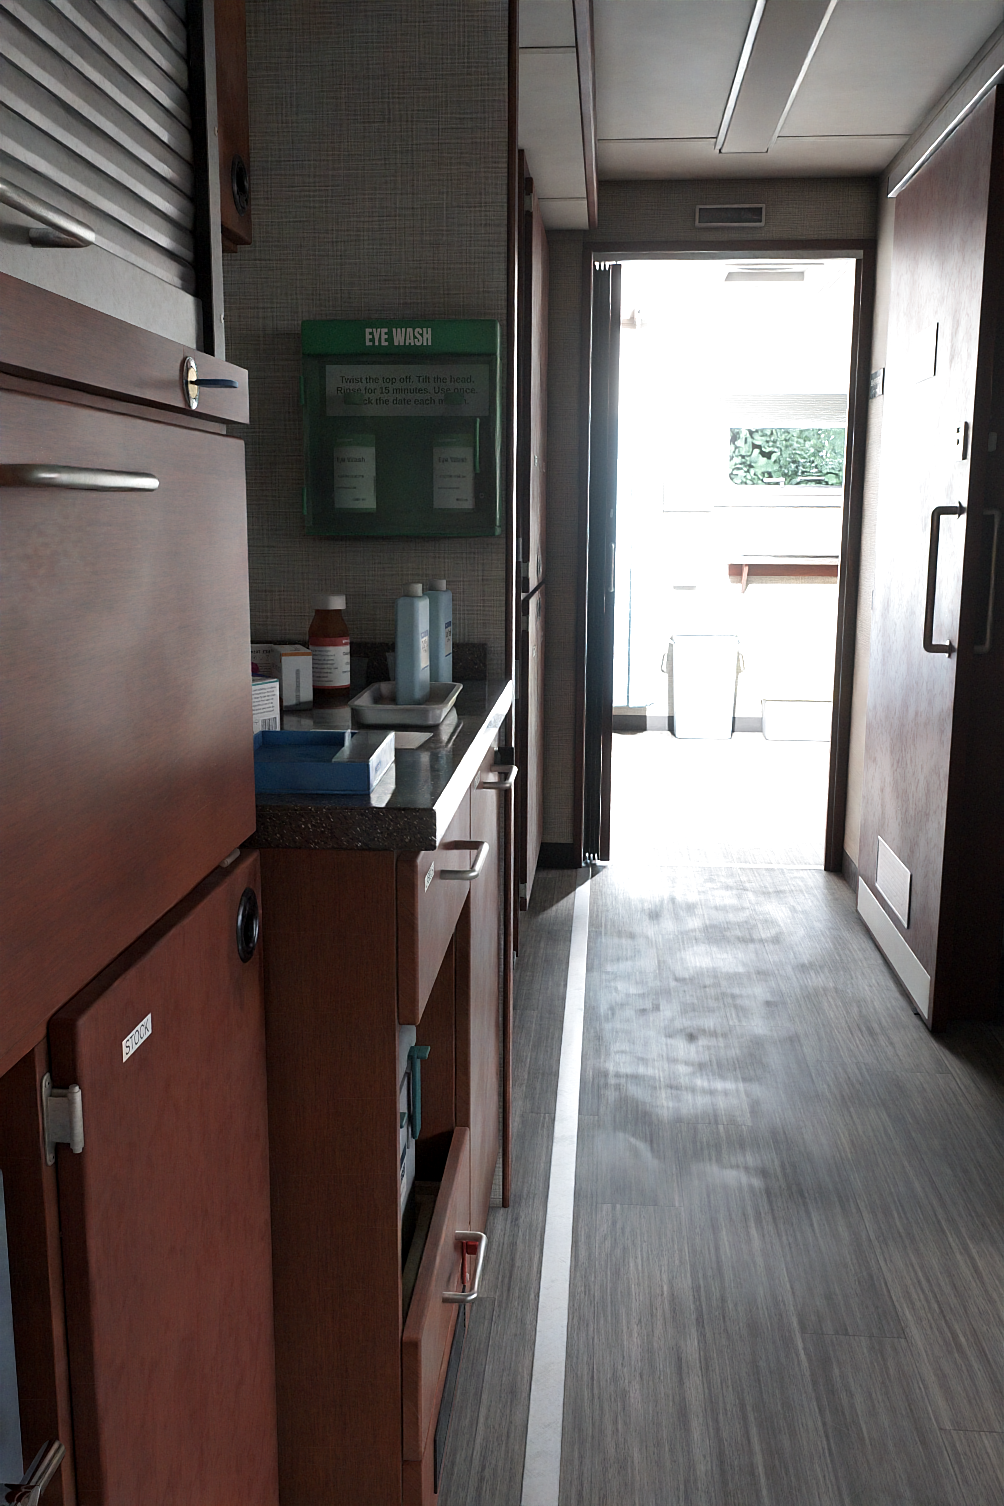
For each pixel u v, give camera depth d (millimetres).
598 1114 2648
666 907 4048
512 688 2129
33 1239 799
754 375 6981
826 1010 3211
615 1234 2207
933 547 2904
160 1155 940
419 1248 1591
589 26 2410
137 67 940
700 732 7091
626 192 4127
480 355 1956
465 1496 1616
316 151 1995
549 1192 2339
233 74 1485
